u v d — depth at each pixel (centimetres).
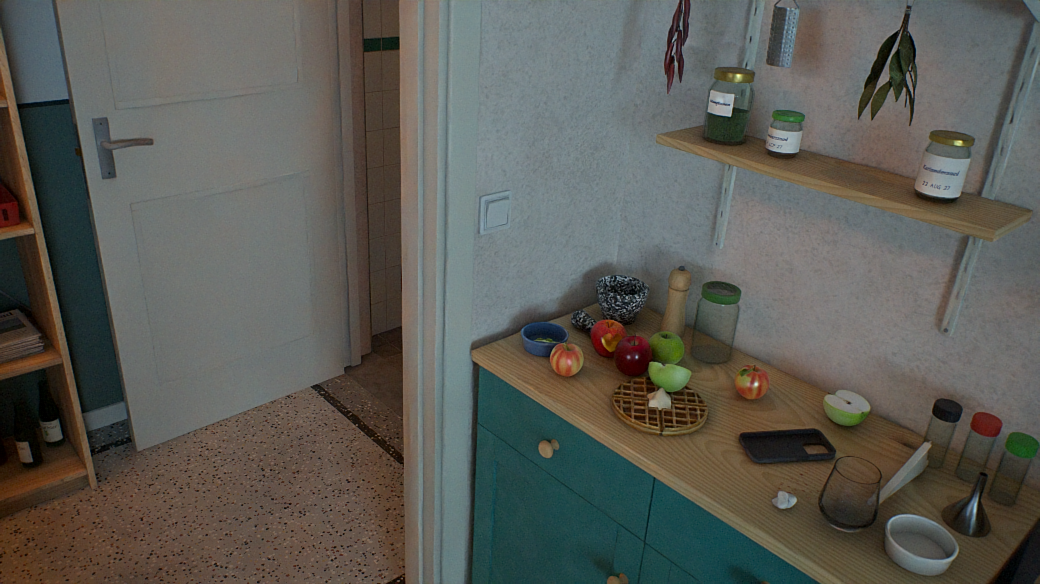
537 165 164.5
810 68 145.5
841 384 157.0
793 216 155.7
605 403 149.8
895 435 145.0
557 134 165.2
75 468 247.3
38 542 229.1
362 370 324.3
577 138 169.7
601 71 167.4
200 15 234.1
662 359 160.1
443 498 180.6
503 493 174.0
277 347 293.4
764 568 123.0
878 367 150.3
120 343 251.5
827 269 153.1
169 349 264.0
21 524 235.2
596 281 191.8
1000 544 119.9
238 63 247.1
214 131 249.2
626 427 143.1
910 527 120.4
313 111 270.9
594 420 144.6
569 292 186.3
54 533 232.7
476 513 183.1
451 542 187.9
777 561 120.8
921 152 134.7
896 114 136.2
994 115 124.9
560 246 178.4
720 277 172.4
